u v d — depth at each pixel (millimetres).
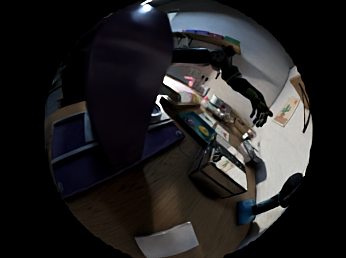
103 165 93
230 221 100
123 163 96
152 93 54
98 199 61
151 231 62
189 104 419
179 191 132
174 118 304
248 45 458
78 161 68
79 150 73
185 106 404
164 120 229
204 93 928
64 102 193
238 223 88
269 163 251
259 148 429
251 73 622
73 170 53
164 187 128
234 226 86
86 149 83
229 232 73
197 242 53
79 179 53
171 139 203
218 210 121
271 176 186
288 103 254
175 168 166
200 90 1136
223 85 909
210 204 129
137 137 80
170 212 98
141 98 51
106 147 55
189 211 108
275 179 152
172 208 104
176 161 180
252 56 509
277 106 436
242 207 117
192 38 850
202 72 1021
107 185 85
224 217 108
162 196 114
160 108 224
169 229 71
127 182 106
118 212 65
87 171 70
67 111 98
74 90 219
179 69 1231
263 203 75
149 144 164
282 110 328
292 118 187
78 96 286
